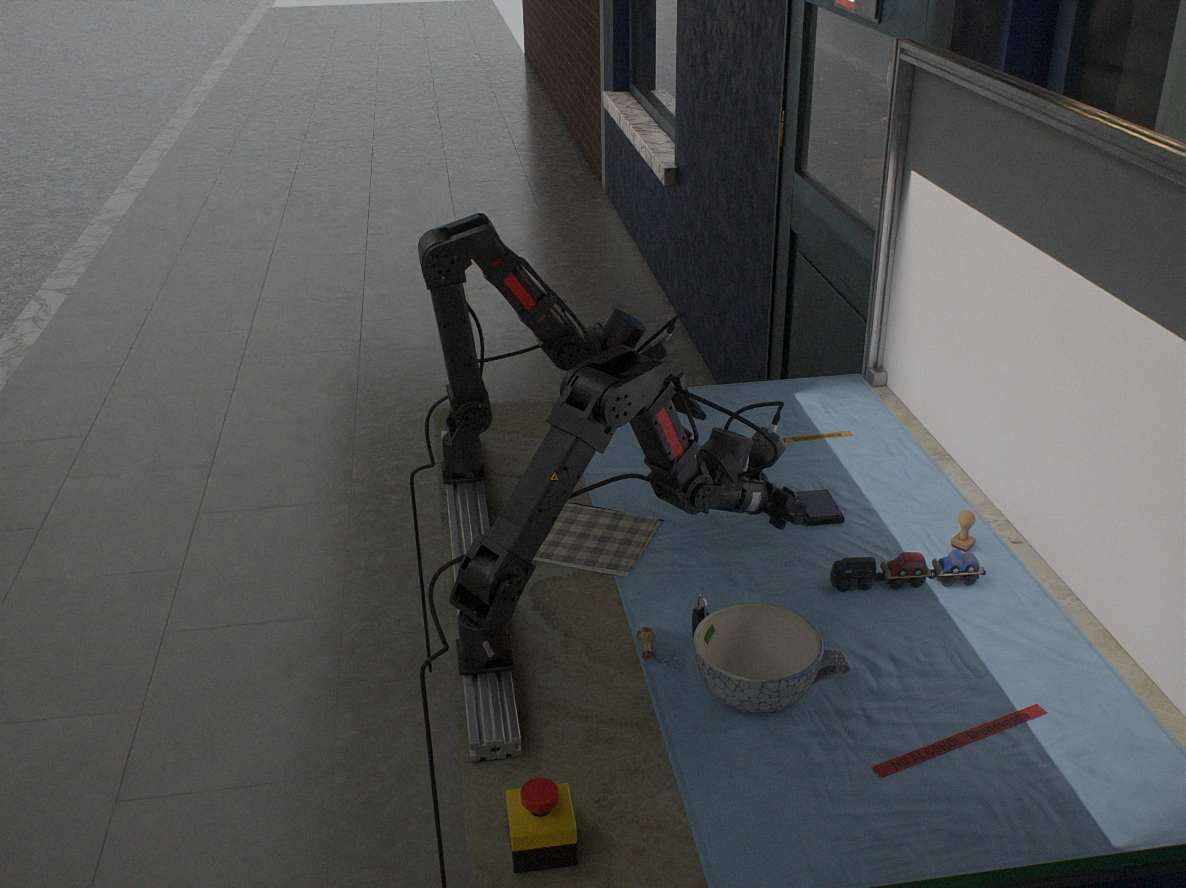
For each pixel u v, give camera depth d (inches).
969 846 49.52
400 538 134.21
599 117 259.11
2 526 137.92
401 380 172.69
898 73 80.37
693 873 48.52
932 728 55.99
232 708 108.63
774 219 135.42
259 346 184.94
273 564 129.86
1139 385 57.81
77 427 160.66
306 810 97.17
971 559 65.77
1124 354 58.84
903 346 86.33
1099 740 55.08
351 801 97.99
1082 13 76.82
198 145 304.54
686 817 51.26
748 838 50.10
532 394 167.73
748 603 60.46
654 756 54.65
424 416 161.99
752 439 69.26
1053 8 78.58
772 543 70.58
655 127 209.73
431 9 526.91
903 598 65.38
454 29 473.42
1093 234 60.66
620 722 56.76
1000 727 55.92
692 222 177.23
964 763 53.88
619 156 237.32
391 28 478.45
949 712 56.97
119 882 90.80
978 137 72.12
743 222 148.75
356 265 218.63
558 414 58.16
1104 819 50.74
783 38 126.68
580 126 290.61
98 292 207.91
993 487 74.09
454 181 269.58
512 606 57.42
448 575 68.16
